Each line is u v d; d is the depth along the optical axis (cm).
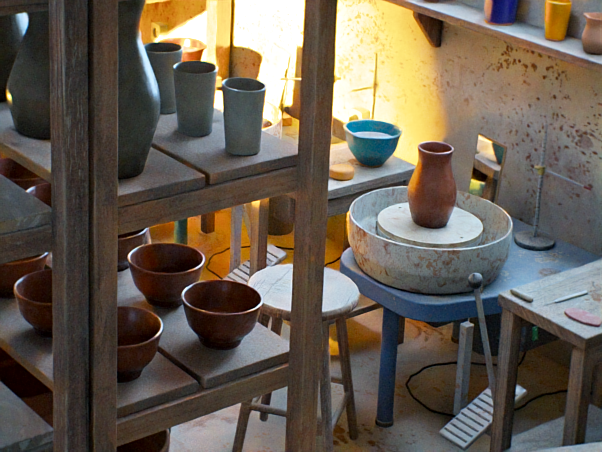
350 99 514.3
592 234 434.7
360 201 414.6
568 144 436.6
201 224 536.9
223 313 277.2
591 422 386.8
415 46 483.2
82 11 216.5
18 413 244.5
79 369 233.5
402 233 395.1
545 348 457.4
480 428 381.3
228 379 262.8
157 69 272.6
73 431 236.0
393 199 424.0
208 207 248.0
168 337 273.4
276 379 269.5
